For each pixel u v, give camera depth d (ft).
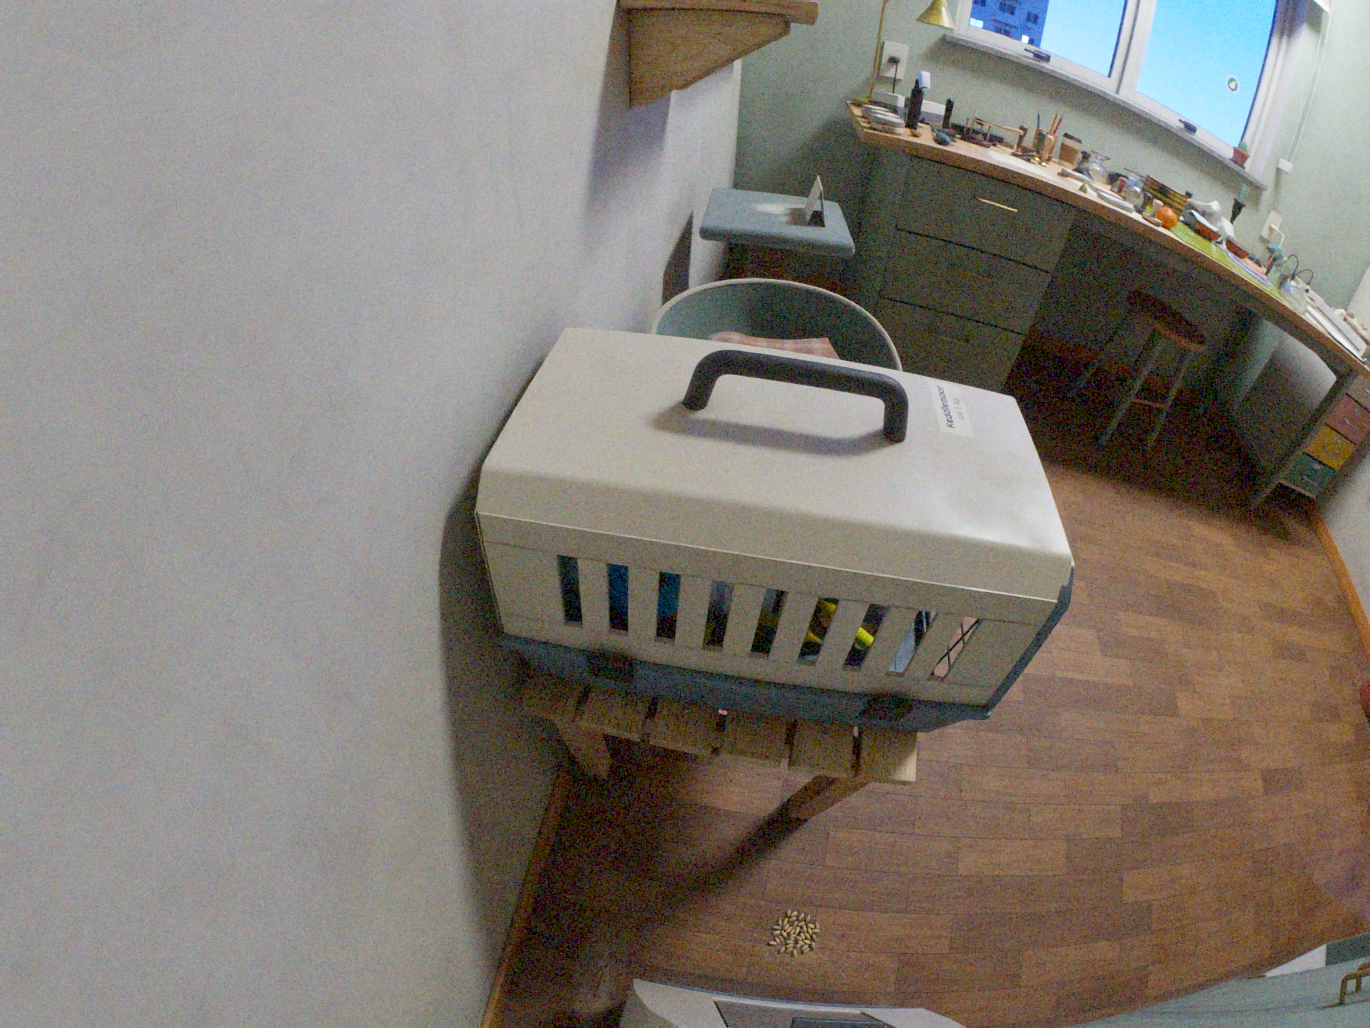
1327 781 2.081
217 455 0.548
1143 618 3.332
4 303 0.207
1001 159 2.953
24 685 0.277
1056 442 4.612
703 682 1.324
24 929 0.188
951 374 4.316
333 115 0.543
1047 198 2.861
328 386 0.737
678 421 1.234
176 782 0.493
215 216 0.433
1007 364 4.055
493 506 1.144
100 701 0.382
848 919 2.271
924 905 2.278
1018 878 2.298
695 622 1.232
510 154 1.055
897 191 3.457
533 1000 2.002
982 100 3.776
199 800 0.532
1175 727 2.736
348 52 0.504
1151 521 3.984
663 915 2.320
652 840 2.573
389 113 0.649
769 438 1.203
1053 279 5.031
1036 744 2.804
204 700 0.557
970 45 3.303
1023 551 1.017
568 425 1.225
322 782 0.831
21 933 0.181
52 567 0.320
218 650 0.584
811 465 1.152
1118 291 4.777
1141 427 4.918
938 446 1.205
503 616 1.353
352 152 0.613
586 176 1.517
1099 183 3.421
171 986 0.386
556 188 1.342
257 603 0.658
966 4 3.155
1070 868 2.277
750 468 1.143
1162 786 2.485
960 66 3.573
